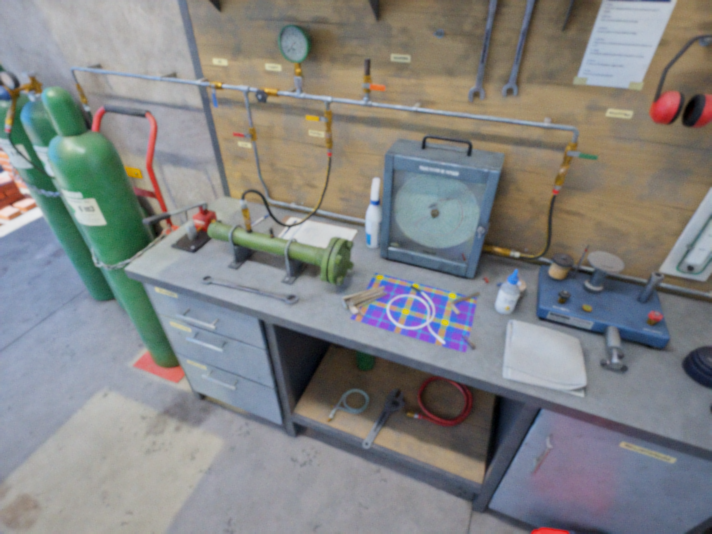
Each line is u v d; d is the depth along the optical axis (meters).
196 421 1.866
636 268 1.288
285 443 1.783
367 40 1.181
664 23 0.918
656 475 1.027
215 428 1.839
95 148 1.390
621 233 1.240
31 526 1.529
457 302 1.252
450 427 1.630
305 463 1.713
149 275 1.370
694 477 0.980
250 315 1.269
